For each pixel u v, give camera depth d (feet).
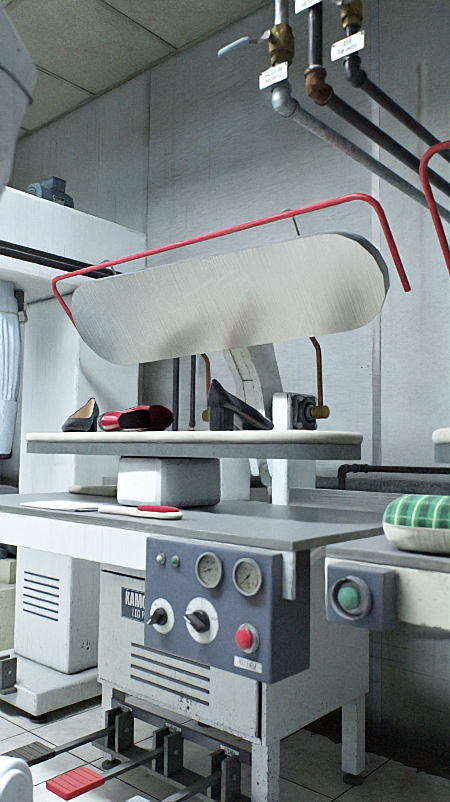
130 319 6.912
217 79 9.456
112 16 9.191
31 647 8.521
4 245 6.868
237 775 5.295
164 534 4.371
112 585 6.362
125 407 8.822
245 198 8.959
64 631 8.077
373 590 3.174
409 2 7.492
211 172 9.418
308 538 3.816
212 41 9.573
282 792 6.009
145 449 5.459
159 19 9.177
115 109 10.999
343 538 4.091
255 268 5.637
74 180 11.653
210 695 5.454
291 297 5.593
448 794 6.002
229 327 6.185
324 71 3.817
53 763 6.498
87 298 7.117
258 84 8.932
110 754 6.105
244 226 5.479
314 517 5.013
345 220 7.883
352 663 6.118
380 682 7.205
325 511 5.530
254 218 8.831
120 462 5.764
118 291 6.776
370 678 7.294
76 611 8.112
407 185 5.207
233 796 5.250
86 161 11.451
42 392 8.712
